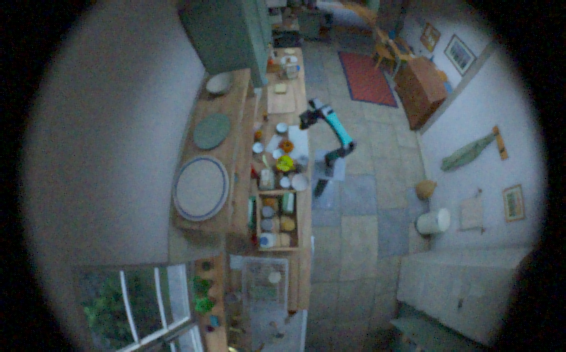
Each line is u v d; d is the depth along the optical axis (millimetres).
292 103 1574
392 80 2588
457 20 650
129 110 405
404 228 2056
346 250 2078
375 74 2761
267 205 1310
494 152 747
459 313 582
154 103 534
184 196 696
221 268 1151
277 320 1354
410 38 1939
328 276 2015
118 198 394
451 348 394
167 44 486
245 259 1272
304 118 1087
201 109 828
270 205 1308
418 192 2085
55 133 130
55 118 120
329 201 2240
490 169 831
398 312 1725
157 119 574
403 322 1110
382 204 2175
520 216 404
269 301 1175
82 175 241
